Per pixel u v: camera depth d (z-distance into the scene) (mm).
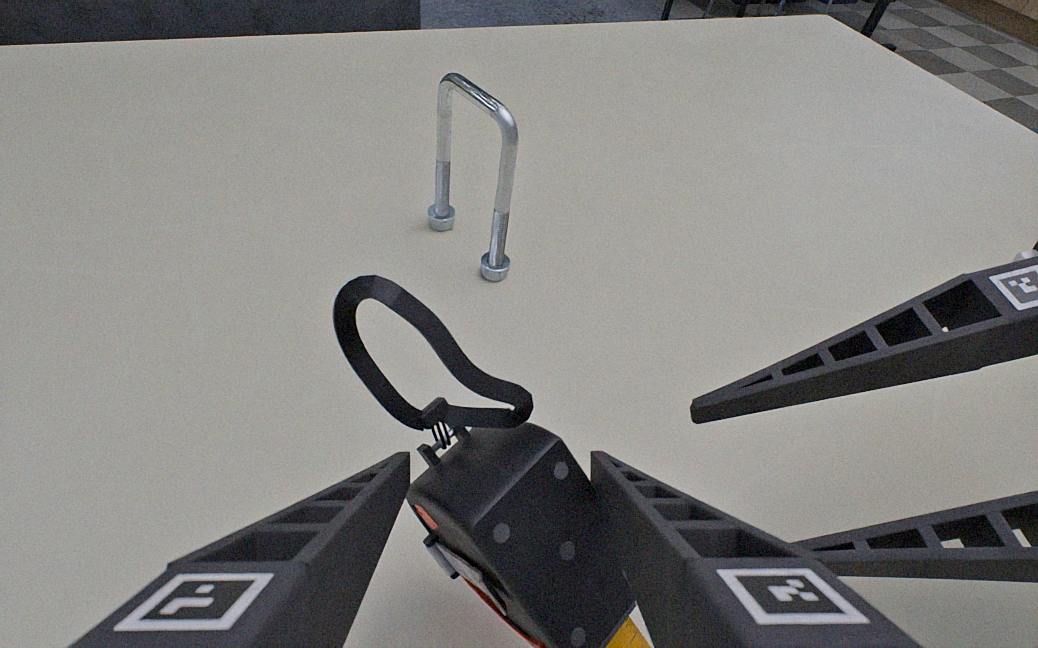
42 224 358
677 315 371
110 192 386
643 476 139
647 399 322
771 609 70
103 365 295
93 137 424
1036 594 272
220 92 488
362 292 140
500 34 641
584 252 402
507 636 233
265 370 305
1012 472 318
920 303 174
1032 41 3776
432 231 398
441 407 170
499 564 147
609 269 393
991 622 260
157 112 456
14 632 214
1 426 267
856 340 178
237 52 540
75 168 398
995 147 596
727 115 573
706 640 75
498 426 163
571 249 403
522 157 476
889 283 420
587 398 318
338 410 294
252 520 252
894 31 3655
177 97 475
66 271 335
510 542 149
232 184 407
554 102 548
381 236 388
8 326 304
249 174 417
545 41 643
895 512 292
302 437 281
